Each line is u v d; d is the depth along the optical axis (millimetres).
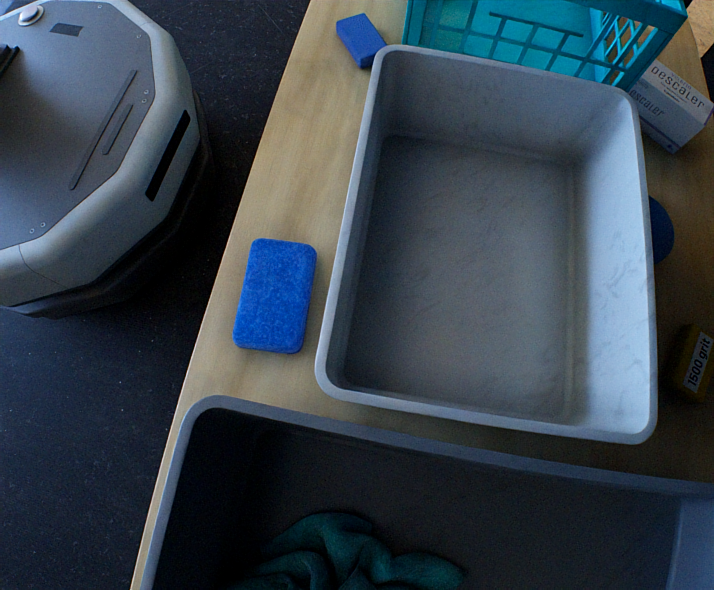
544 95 448
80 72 542
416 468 426
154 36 562
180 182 599
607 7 395
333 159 536
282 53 863
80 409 642
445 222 509
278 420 289
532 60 586
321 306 478
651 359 337
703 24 960
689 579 366
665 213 498
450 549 403
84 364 664
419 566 383
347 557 372
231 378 452
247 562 390
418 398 447
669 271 501
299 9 904
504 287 486
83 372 660
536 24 439
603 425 373
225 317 472
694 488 278
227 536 399
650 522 411
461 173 530
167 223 627
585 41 603
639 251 374
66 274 511
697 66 613
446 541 406
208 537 349
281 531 406
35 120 517
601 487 420
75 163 497
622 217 409
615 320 394
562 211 518
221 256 725
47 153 501
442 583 383
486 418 321
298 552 375
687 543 389
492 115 492
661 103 512
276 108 557
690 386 436
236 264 491
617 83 484
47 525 587
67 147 504
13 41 564
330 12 614
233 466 389
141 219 547
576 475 281
